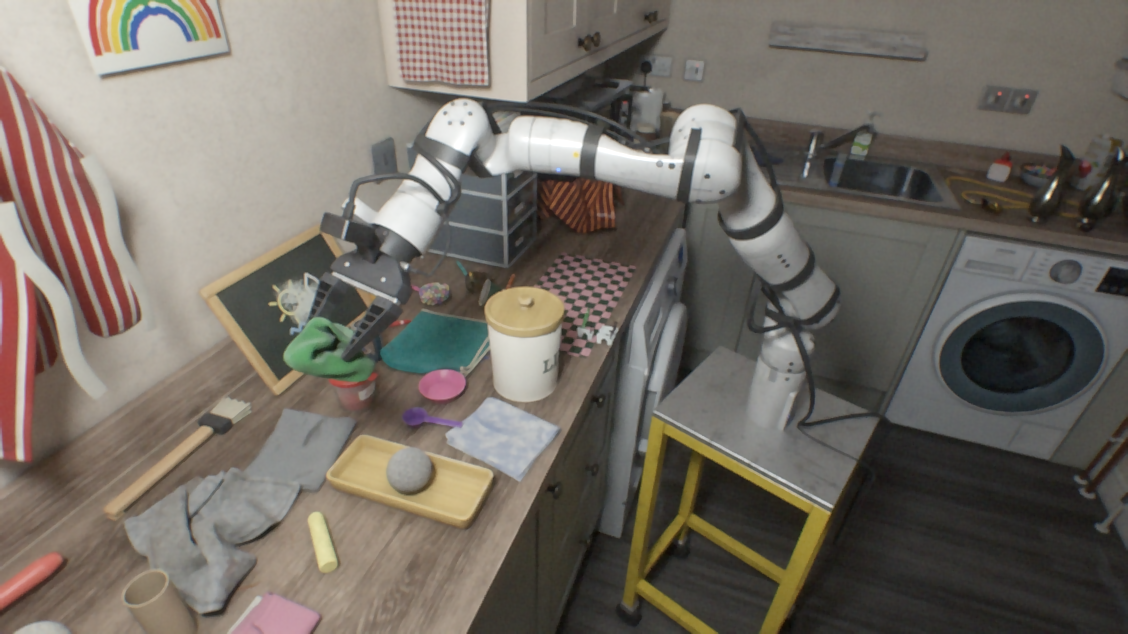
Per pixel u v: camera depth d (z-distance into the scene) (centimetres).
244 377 104.7
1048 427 210.9
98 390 65.5
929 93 221.3
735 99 246.0
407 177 65.8
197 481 84.9
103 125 75.0
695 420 115.4
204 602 67.1
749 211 80.3
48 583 71.3
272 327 103.2
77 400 79.3
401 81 126.8
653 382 157.2
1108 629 163.9
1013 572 178.5
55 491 77.1
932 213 186.4
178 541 72.0
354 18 114.3
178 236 88.6
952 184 211.0
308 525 79.9
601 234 163.1
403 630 68.3
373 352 113.5
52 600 69.5
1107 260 177.3
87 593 70.4
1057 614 167.3
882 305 210.3
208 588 67.5
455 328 119.8
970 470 213.9
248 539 76.0
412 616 69.8
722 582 172.6
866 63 223.2
